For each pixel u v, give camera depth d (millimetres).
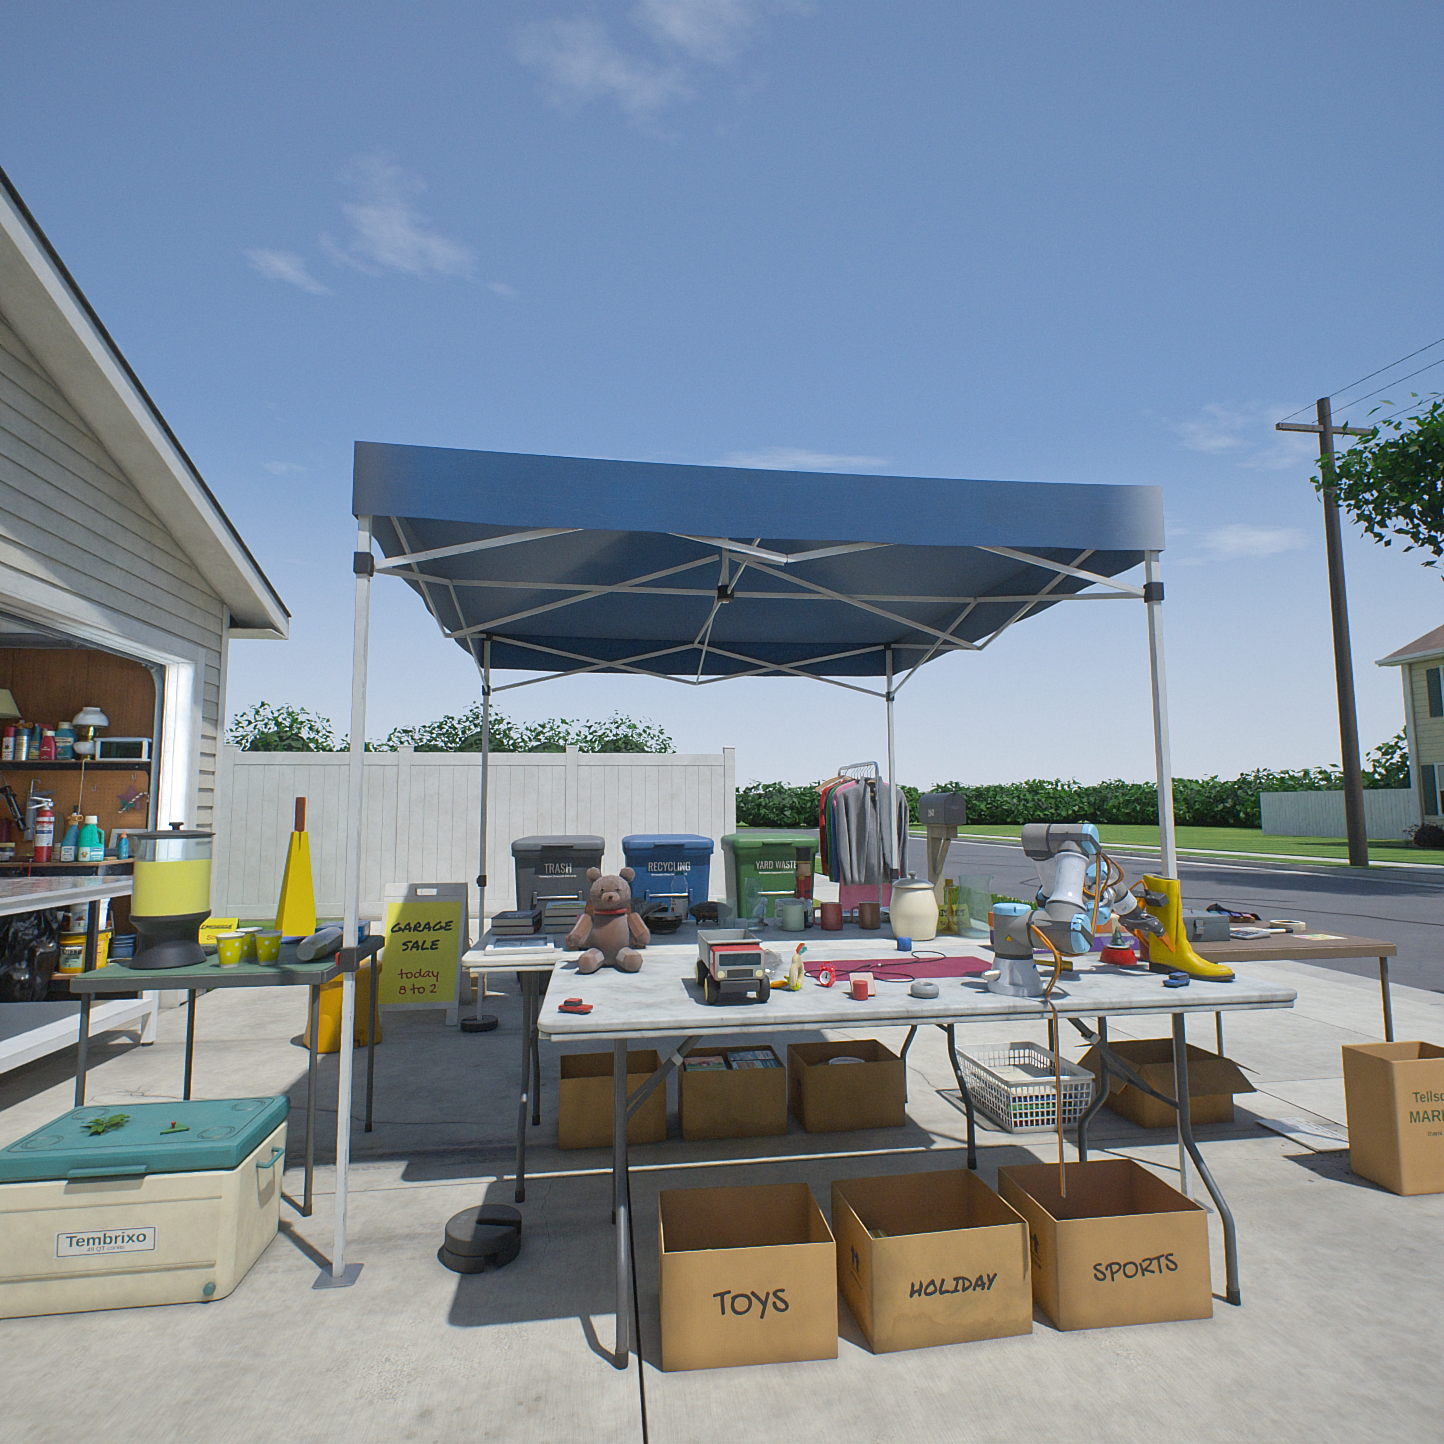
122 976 2347
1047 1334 1824
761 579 4308
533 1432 1545
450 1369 1721
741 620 4634
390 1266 2112
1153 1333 1825
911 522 2459
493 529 3137
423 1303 1952
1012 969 1940
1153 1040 3331
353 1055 3941
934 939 2754
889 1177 2087
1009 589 3545
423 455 2261
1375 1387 1652
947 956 2437
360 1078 3601
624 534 3894
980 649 3770
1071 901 1900
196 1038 4253
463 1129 3017
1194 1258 1886
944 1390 1650
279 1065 3792
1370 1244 2190
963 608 4005
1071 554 3080
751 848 5375
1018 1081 2934
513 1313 1911
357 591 2215
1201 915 2861
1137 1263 1868
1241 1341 1796
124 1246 1942
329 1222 2340
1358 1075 2600
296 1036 4280
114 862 4763
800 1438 1527
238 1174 2005
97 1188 1940
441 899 4727
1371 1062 2557
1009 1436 1529
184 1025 4515
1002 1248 1831
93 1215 1936
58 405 3823
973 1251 1818
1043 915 1920
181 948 2486
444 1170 2674
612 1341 1808
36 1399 1640
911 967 2263
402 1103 3290
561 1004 1794
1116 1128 2991
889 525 2441
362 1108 3237
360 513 2222
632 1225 2316
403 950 4588
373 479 2235
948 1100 3288
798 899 3291
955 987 2015
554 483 2310
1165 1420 1566
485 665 4602
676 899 3163
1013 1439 1521
